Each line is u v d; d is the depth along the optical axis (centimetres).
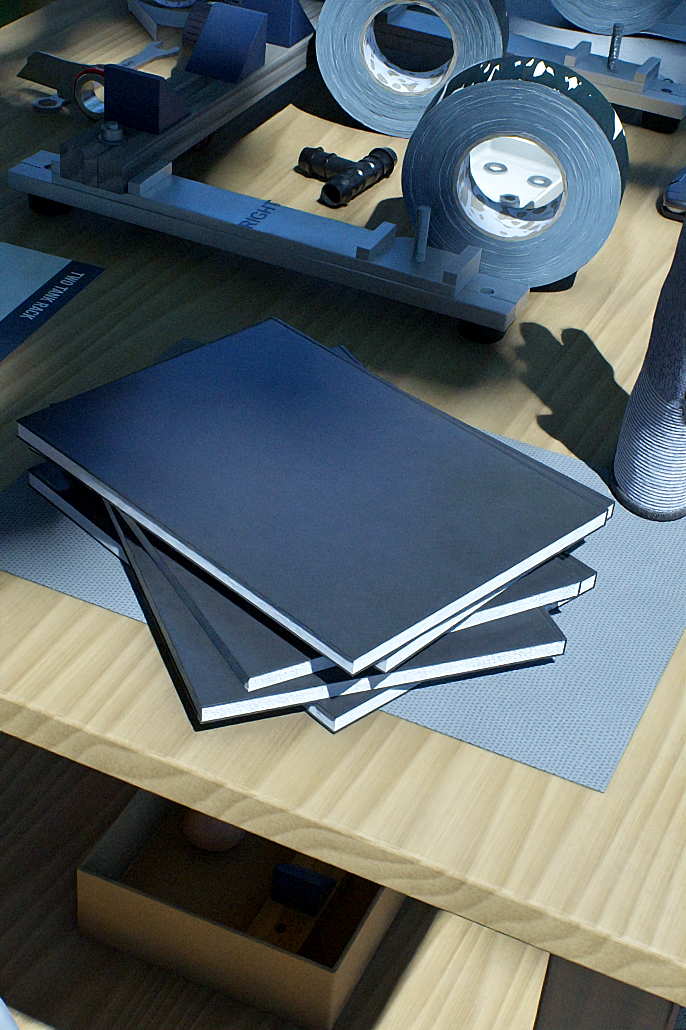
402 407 86.5
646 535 87.2
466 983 136.5
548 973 75.1
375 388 87.8
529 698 76.3
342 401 86.5
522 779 72.2
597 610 81.8
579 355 101.9
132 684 75.0
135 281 104.8
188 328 100.7
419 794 70.9
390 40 135.7
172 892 141.2
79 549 82.4
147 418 83.7
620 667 78.5
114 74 107.6
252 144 122.8
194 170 118.4
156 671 75.8
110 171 105.5
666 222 117.9
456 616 75.4
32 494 85.7
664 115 129.3
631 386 99.4
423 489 80.7
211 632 74.6
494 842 69.1
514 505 80.3
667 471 86.6
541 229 105.2
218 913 139.8
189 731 72.9
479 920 68.3
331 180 114.7
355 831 69.0
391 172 119.4
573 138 101.5
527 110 101.2
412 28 134.5
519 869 68.0
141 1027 130.5
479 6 119.4
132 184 105.9
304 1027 131.6
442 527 78.4
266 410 85.2
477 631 76.8
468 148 103.4
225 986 133.0
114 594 79.8
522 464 83.2
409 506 79.5
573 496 81.3
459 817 70.1
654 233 116.3
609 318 105.9
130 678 75.3
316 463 81.8
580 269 111.0
